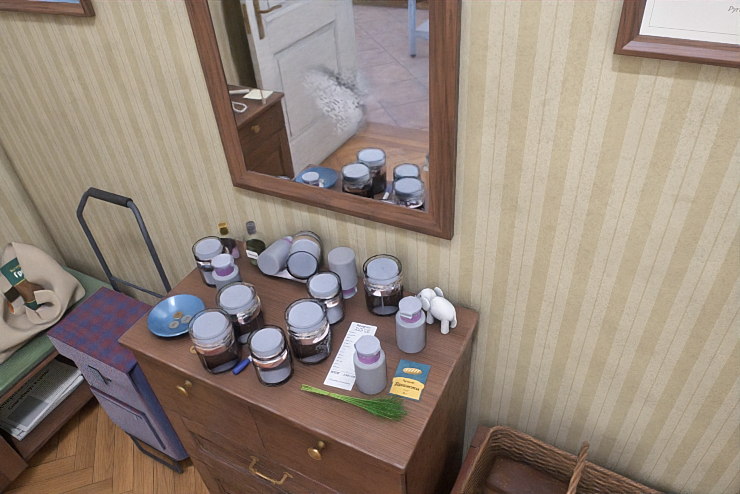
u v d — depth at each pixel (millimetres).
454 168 984
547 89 827
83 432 1970
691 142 773
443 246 1125
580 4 734
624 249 930
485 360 1281
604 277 984
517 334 1178
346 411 998
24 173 1834
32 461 1887
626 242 920
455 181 1010
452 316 1103
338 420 985
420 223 1093
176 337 1174
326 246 1303
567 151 873
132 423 1648
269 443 1150
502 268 1086
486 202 1008
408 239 1161
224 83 1122
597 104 805
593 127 829
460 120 931
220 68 1101
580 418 1247
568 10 746
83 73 1345
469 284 1156
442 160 974
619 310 1012
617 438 1228
